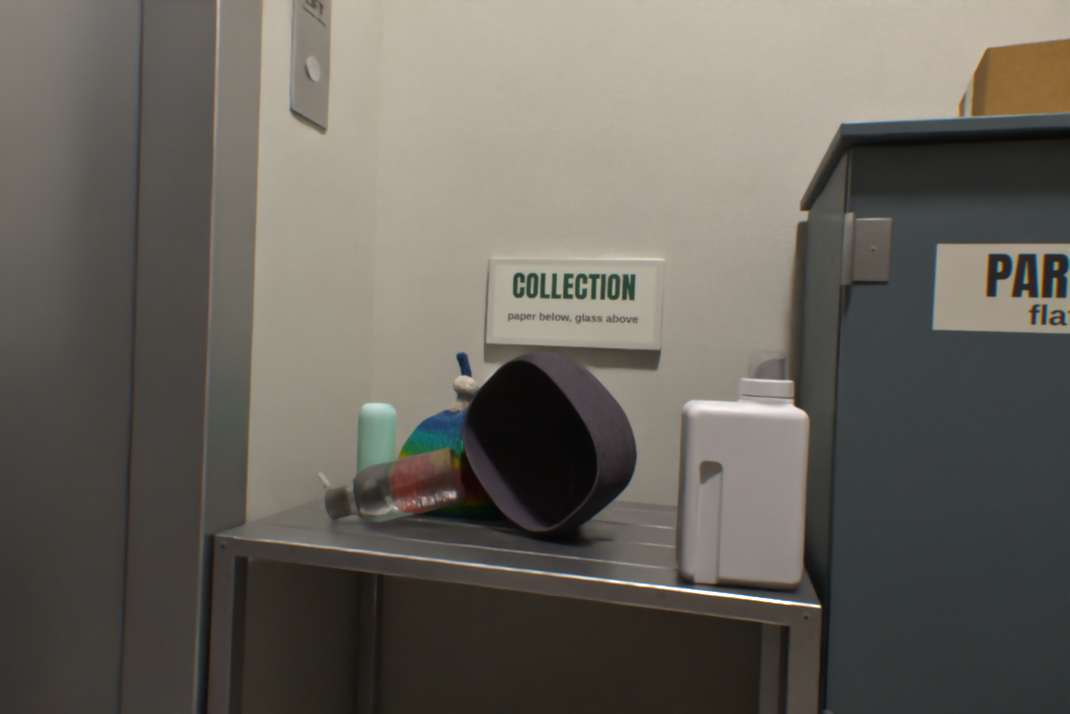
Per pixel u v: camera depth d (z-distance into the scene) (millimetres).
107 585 723
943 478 609
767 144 940
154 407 734
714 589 621
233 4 734
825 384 697
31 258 629
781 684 940
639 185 981
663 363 974
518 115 1022
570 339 992
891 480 618
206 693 740
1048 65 654
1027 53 660
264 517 807
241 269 761
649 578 643
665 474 974
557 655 1012
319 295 932
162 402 732
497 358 1032
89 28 677
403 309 1067
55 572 666
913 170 613
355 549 697
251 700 833
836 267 663
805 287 903
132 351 739
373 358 1079
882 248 618
